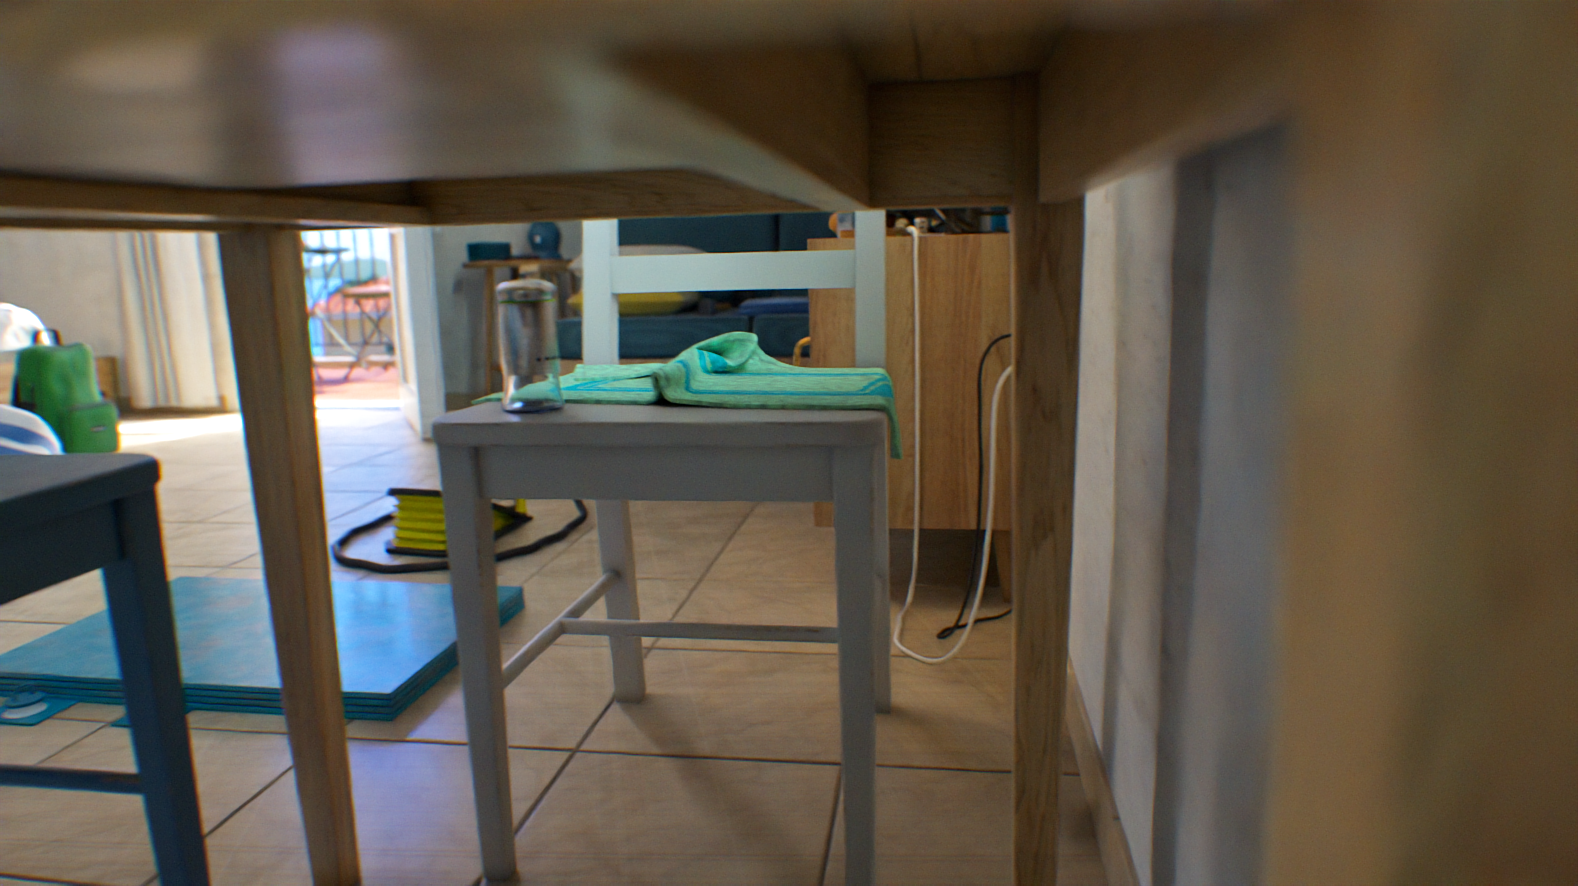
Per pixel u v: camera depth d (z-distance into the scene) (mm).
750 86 297
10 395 3222
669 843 1044
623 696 1379
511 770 1203
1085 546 1174
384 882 986
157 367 4205
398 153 437
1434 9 107
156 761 786
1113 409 981
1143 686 830
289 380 882
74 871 1007
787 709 1348
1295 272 154
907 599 1690
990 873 977
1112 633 985
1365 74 126
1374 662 126
